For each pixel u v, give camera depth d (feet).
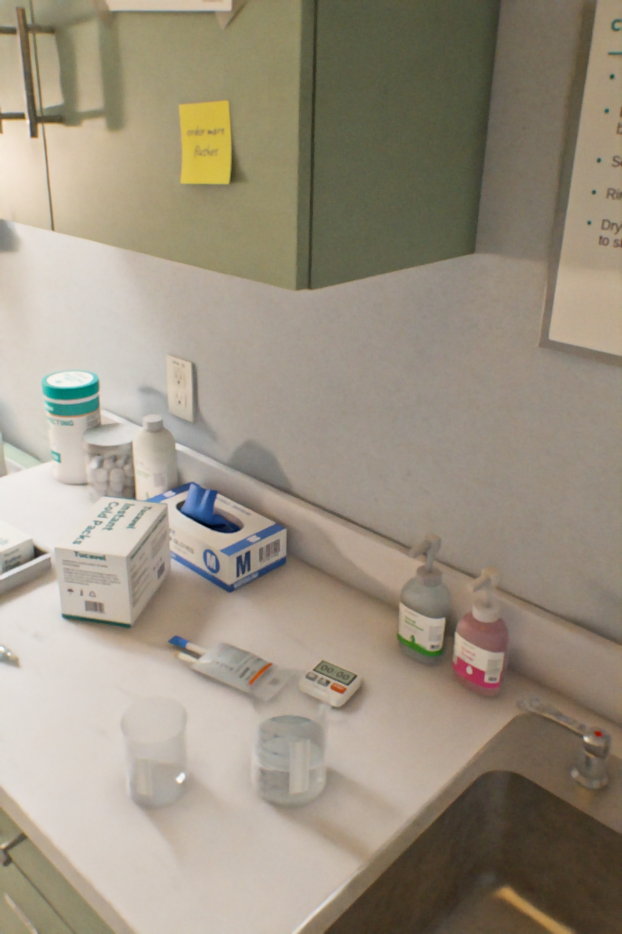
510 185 3.205
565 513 3.452
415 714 3.488
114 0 2.876
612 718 3.475
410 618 3.740
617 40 2.757
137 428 5.155
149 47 2.830
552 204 3.112
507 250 3.292
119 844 2.865
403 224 2.990
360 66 2.594
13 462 6.297
